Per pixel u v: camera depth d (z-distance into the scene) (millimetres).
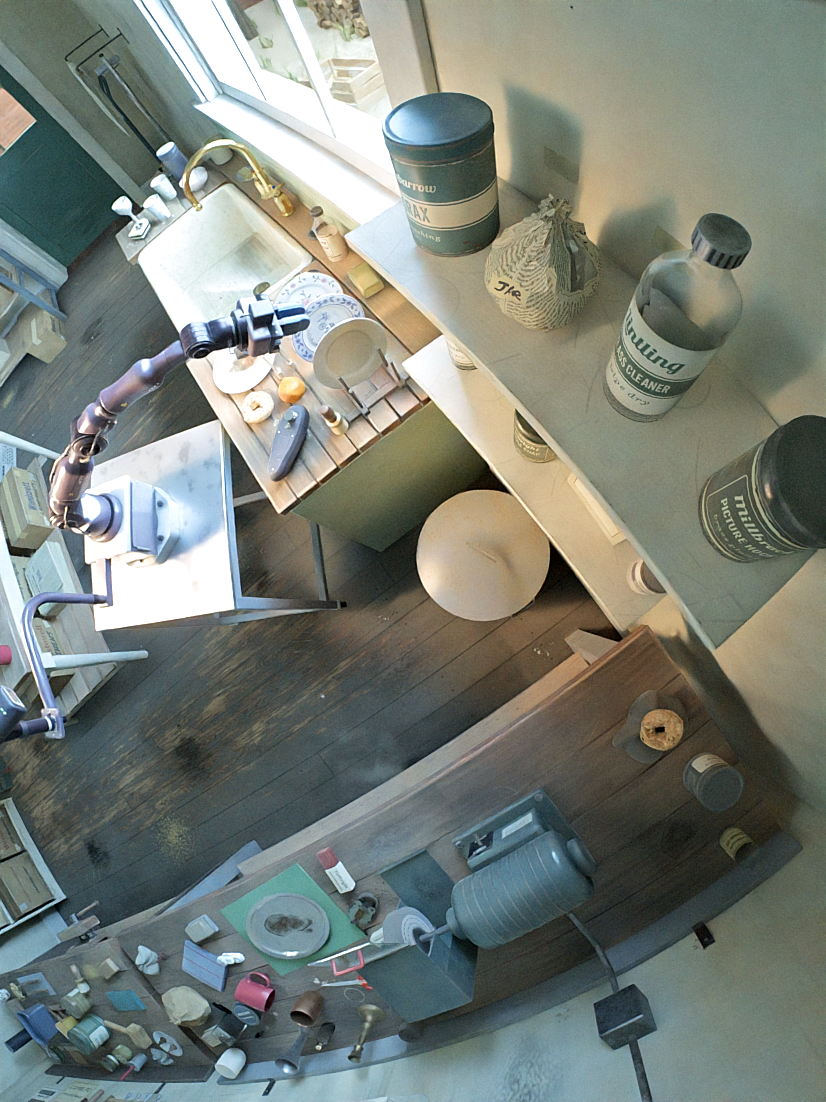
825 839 668
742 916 665
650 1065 458
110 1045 1055
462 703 1840
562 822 877
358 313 995
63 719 703
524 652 1818
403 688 1891
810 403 302
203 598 1140
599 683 919
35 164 1861
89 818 2138
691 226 285
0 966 1483
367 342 975
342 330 904
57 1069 1048
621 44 183
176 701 2085
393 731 1878
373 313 1099
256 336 649
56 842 2181
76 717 2205
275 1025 943
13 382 2690
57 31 1093
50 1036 1030
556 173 364
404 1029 813
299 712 1961
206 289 1572
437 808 950
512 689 1810
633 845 859
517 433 661
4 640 1392
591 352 397
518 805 899
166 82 1226
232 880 1935
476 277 427
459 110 290
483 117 284
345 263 1135
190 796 2021
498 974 868
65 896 2134
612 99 236
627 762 887
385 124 300
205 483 1177
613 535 655
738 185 216
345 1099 686
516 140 364
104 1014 1075
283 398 1077
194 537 1165
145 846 2047
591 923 848
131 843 2066
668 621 1104
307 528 2045
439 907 915
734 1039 407
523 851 724
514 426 671
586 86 242
